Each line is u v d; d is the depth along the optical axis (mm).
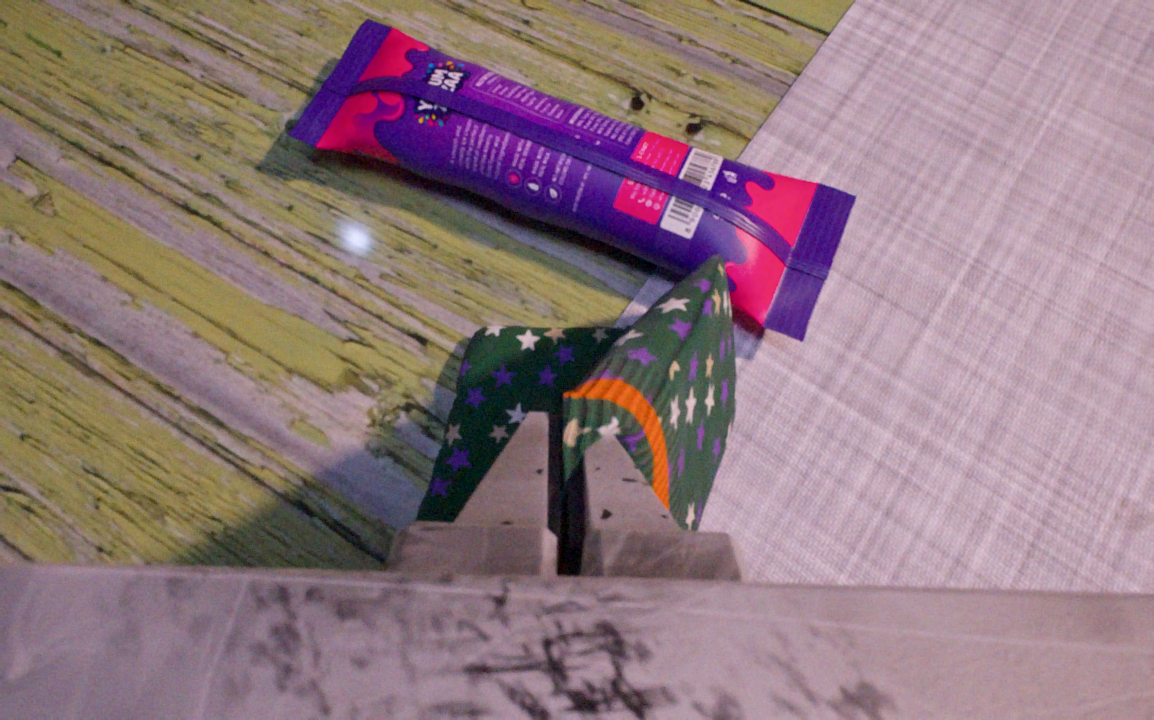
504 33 266
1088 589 192
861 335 219
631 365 109
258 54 267
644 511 76
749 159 242
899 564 196
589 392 99
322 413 218
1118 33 254
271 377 223
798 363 217
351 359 224
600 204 209
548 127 211
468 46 265
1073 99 246
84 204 247
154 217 244
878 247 229
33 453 217
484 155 214
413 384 220
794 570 196
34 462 216
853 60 255
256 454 215
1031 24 257
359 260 236
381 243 238
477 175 218
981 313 220
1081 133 241
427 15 271
